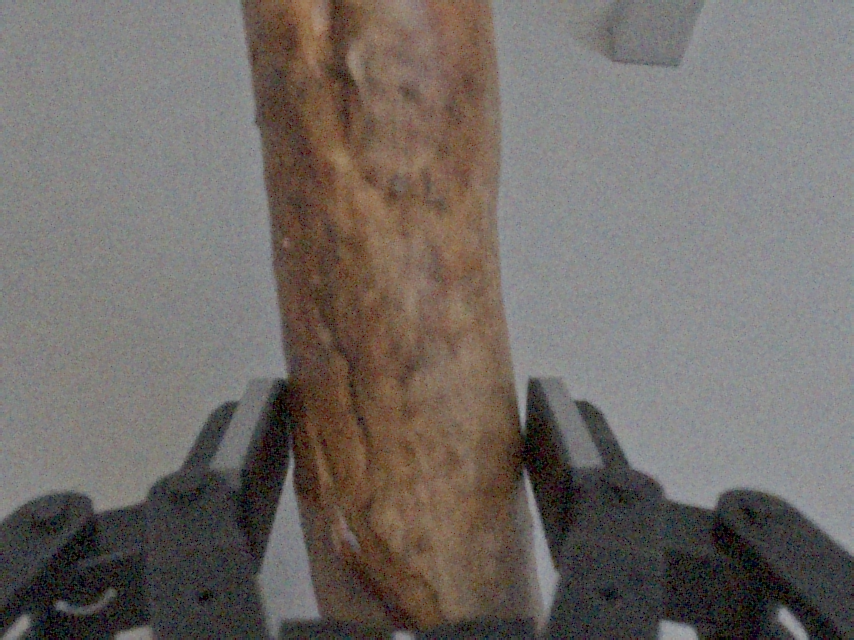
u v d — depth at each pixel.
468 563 0.130
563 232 0.390
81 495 0.105
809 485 0.313
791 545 0.095
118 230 0.391
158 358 0.348
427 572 0.128
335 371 0.133
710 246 0.385
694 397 0.336
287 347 0.142
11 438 0.325
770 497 0.103
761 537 0.096
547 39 0.480
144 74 0.461
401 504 0.128
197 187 0.408
